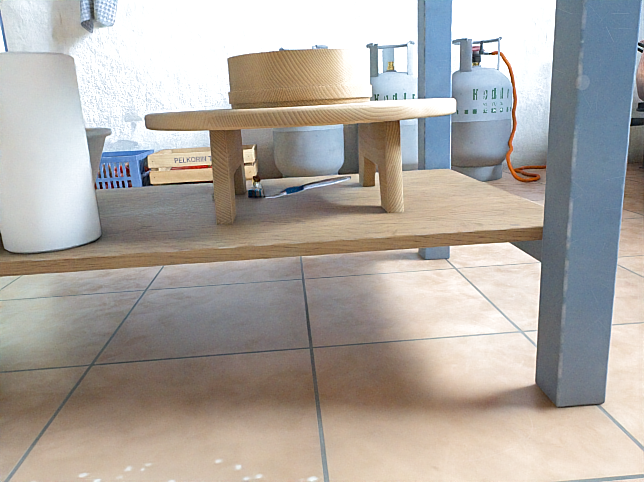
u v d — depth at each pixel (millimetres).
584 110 550
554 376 635
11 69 583
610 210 579
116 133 2409
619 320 864
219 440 608
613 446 564
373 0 2348
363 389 698
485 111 2158
